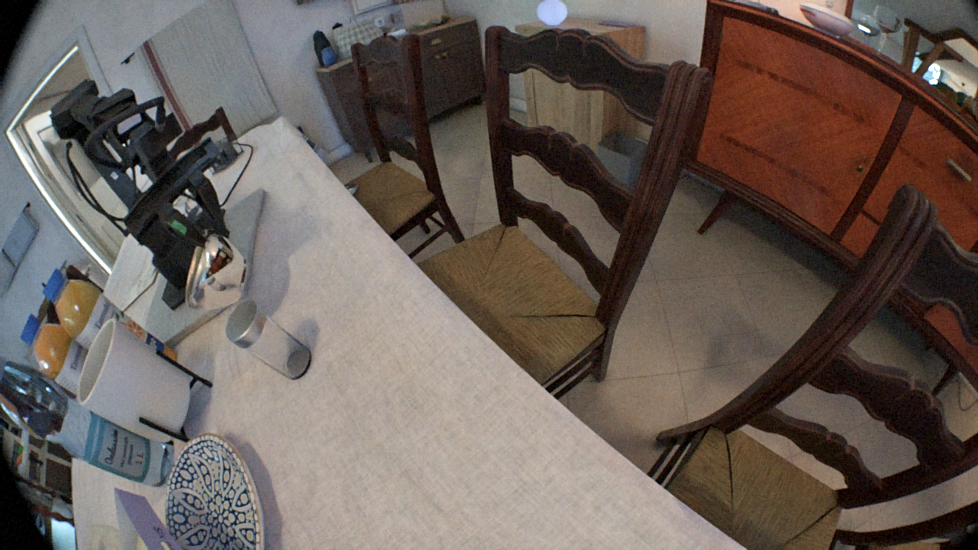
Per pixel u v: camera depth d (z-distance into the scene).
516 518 0.185
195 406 0.264
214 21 0.989
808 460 0.611
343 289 0.351
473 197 1.688
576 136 1.620
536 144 0.575
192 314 0.351
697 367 0.943
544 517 0.181
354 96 1.755
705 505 0.357
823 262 1.093
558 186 1.661
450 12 2.128
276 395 0.277
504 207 0.784
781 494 0.320
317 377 0.288
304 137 1.096
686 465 0.421
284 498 0.202
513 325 0.648
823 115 0.587
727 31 0.682
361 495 0.209
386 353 0.290
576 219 1.480
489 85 0.578
